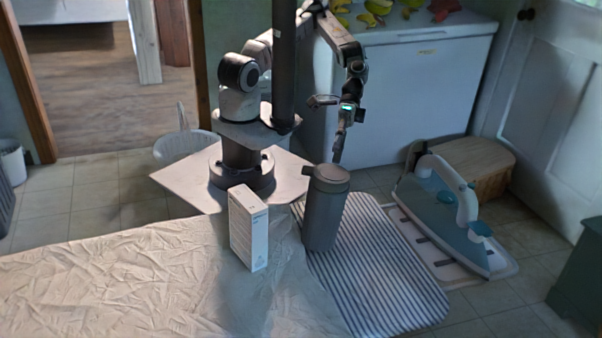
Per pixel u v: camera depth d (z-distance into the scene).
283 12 0.936
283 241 0.982
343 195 0.880
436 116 2.696
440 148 2.593
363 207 1.087
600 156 2.119
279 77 1.016
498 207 2.539
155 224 1.014
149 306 0.836
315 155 2.741
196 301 0.848
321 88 2.481
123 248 0.950
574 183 2.265
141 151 2.862
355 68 1.010
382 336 0.825
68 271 0.897
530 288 2.081
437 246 1.000
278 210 1.063
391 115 2.587
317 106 1.031
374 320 0.829
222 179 1.155
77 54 4.065
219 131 1.118
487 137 2.756
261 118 1.101
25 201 2.440
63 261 0.918
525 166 2.514
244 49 1.092
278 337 0.792
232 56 1.053
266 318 0.823
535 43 2.358
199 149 2.849
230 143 1.130
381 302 0.862
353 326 0.817
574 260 1.848
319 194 0.873
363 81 1.029
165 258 0.931
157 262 0.922
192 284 0.879
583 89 2.136
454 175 0.970
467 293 2.040
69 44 4.245
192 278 0.891
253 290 0.872
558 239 2.350
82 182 2.587
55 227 2.288
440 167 0.998
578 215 2.253
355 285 0.893
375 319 0.831
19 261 0.913
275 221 1.033
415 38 2.314
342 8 2.504
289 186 1.201
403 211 1.085
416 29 2.335
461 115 2.753
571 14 2.133
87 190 2.530
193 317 0.820
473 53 2.527
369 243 0.988
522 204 2.570
